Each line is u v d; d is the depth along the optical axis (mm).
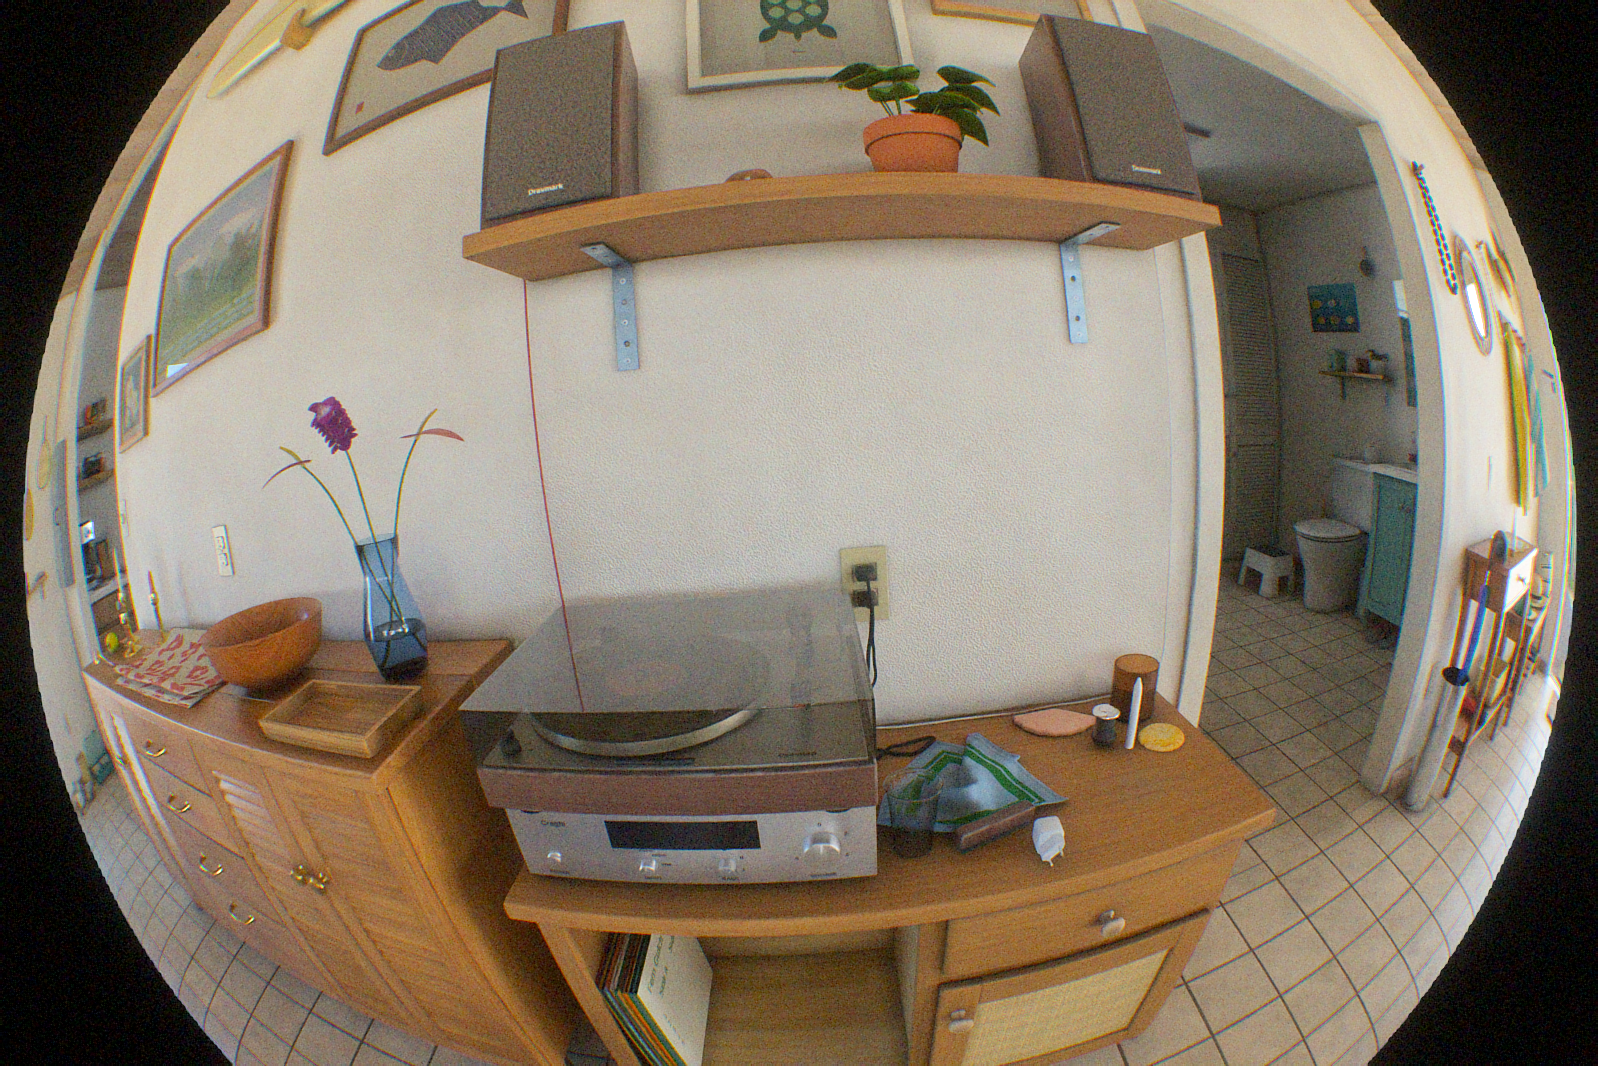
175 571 998
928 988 691
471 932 684
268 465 949
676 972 915
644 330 918
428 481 961
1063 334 919
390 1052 730
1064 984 688
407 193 852
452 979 663
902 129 682
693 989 962
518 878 674
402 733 669
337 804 590
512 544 984
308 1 585
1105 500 973
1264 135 1875
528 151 639
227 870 661
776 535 982
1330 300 2614
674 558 989
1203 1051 664
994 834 704
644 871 646
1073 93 641
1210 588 993
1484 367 873
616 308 906
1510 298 700
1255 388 3427
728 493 969
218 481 953
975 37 806
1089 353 924
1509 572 704
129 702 577
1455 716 873
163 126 647
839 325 919
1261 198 2830
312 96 769
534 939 865
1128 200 650
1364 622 2225
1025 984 673
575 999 936
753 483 966
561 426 946
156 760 615
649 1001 763
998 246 891
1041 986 676
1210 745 803
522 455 955
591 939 790
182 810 602
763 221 746
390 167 837
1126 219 703
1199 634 1012
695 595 1001
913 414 946
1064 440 953
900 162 706
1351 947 674
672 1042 775
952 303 911
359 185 840
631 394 938
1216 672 2287
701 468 961
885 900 635
